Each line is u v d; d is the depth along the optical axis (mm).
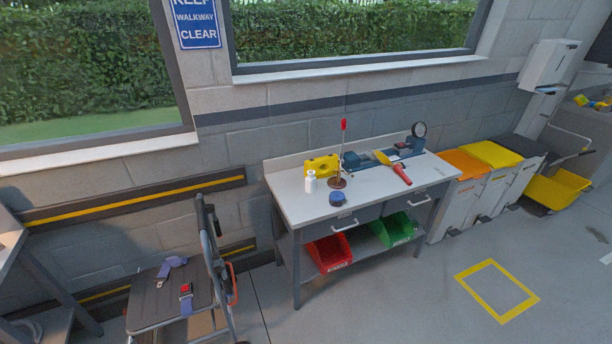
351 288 1832
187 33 992
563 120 2469
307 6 5065
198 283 1303
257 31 4874
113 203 1208
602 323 1674
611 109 2257
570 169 2504
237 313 1673
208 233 1298
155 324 1148
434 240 2140
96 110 4439
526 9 1663
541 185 2453
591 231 2332
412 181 1463
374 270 1955
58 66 3974
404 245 2155
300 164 1550
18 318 1326
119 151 1133
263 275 1900
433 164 1614
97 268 1387
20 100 4054
